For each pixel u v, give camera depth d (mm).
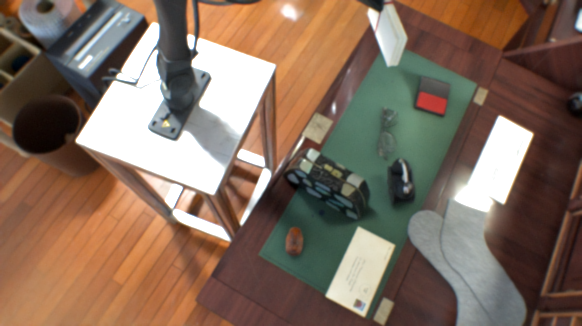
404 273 839
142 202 1633
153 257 1555
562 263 831
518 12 2127
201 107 918
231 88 940
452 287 831
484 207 903
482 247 864
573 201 891
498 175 933
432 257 850
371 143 946
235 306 797
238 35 1965
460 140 962
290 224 864
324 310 804
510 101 1012
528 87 1031
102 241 1566
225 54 974
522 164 948
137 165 859
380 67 1027
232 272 821
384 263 843
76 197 1625
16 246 1539
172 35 687
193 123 902
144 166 858
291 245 820
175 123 888
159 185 1663
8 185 1626
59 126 1627
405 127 966
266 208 875
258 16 2015
